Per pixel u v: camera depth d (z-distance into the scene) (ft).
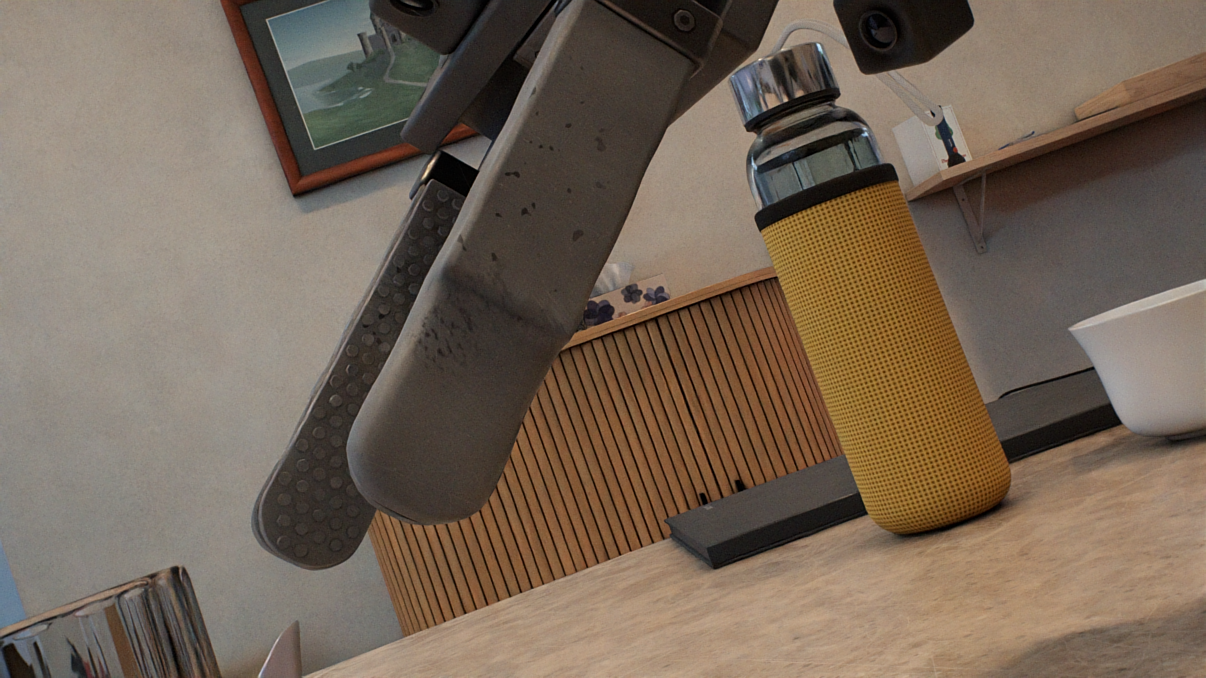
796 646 1.580
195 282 9.969
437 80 1.040
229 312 9.964
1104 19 10.563
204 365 9.919
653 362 8.613
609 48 0.797
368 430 0.705
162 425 9.864
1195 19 10.604
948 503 1.974
